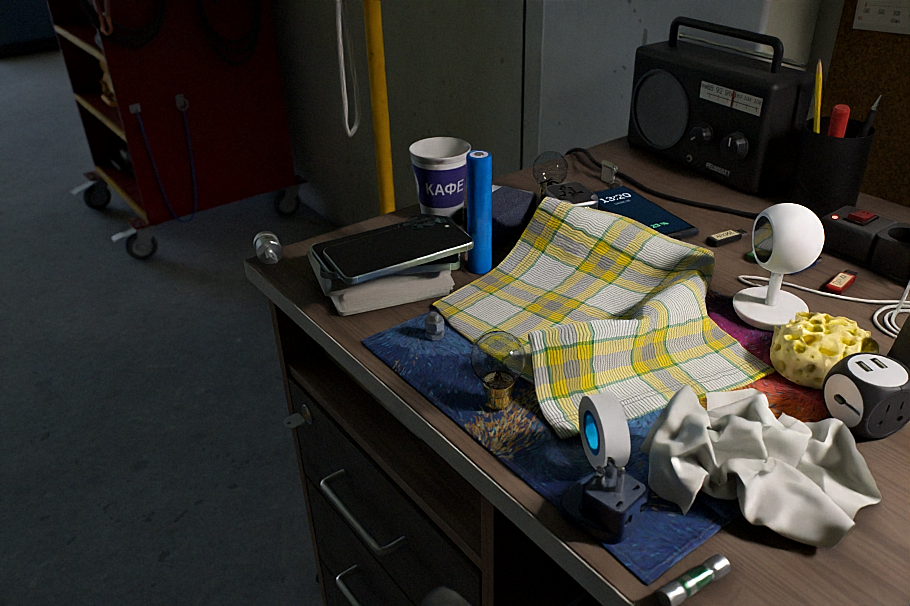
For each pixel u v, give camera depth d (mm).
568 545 528
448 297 803
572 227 829
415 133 2089
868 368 603
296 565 1446
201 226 2724
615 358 674
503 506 580
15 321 2214
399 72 2051
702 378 673
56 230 2728
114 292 2341
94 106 2564
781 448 564
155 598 1391
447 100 1918
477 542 719
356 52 2197
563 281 813
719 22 1097
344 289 785
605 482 533
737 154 985
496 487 579
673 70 1058
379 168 1238
